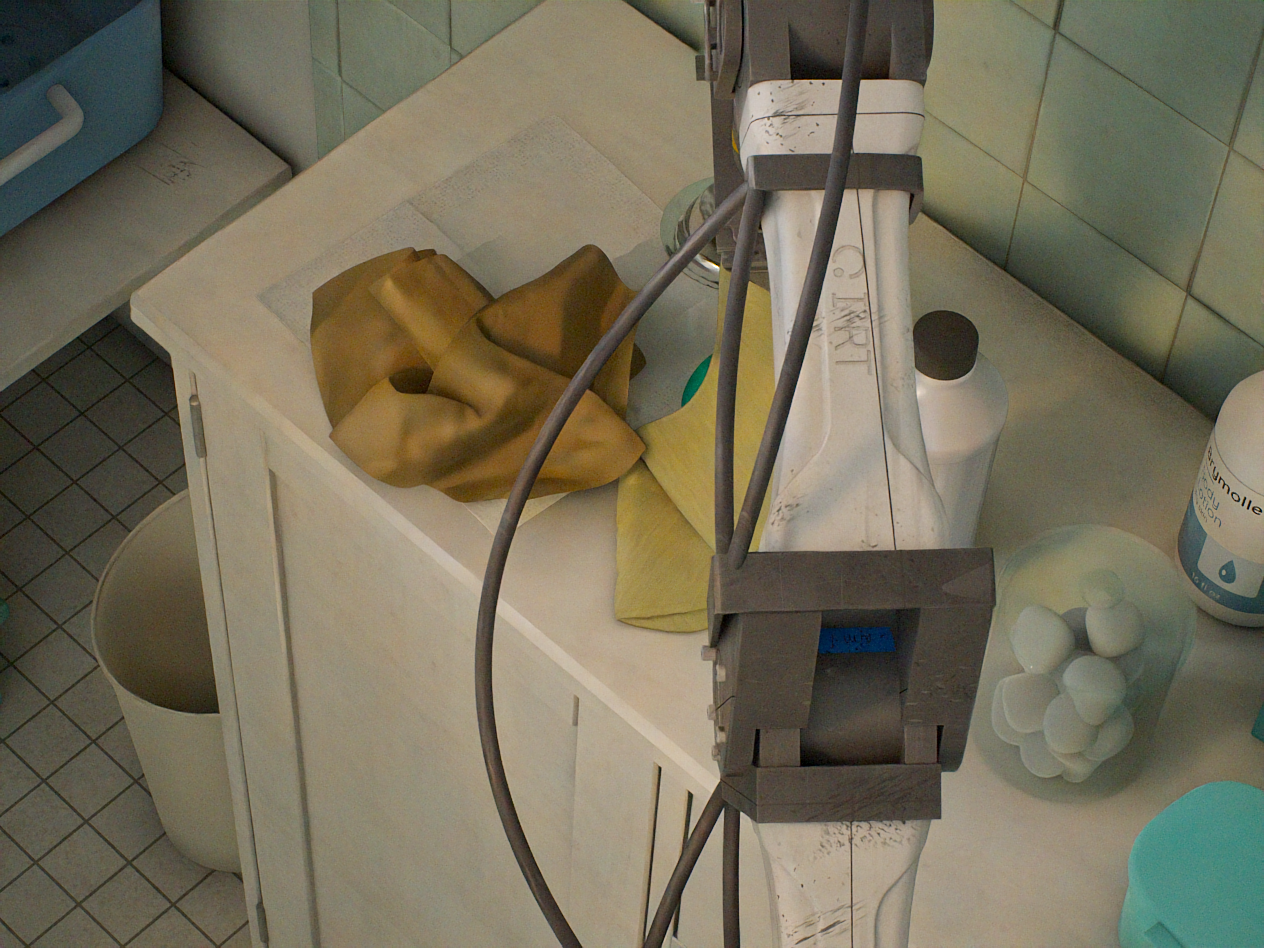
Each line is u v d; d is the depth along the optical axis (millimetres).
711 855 1460
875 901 1086
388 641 1616
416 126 1618
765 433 1015
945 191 1613
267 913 2058
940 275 1571
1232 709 1417
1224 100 1410
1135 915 1305
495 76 1643
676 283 1558
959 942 1338
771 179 1065
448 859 1751
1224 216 1459
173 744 2109
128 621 2178
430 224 1574
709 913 1504
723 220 1074
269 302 1540
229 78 2169
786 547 1034
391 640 1612
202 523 1697
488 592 1124
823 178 1066
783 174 1065
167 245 2111
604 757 1484
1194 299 1517
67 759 2344
